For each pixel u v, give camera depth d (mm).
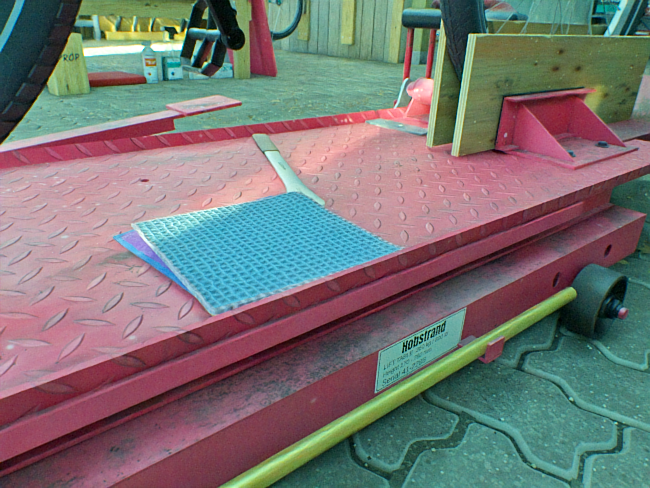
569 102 904
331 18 4723
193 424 334
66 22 398
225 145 789
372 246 445
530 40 775
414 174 685
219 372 371
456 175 689
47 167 647
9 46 376
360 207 559
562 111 899
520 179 683
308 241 449
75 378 268
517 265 573
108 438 321
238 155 738
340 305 391
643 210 1105
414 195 604
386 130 942
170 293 375
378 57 4463
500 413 515
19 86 388
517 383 558
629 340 643
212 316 345
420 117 1052
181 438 323
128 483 298
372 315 465
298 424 384
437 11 1467
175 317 346
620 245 722
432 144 808
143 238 444
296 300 357
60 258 419
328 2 4697
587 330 614
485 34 703
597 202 736
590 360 602
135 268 408
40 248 434
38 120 1692
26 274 392
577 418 512
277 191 597
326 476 436
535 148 796
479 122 765
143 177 626
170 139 766
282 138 849
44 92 2221
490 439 482
